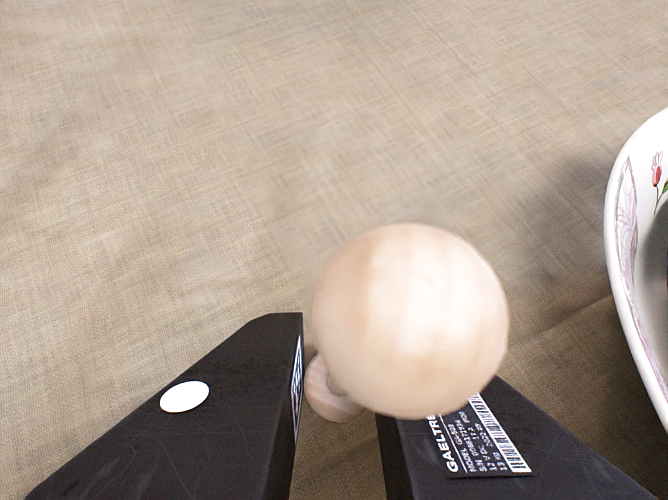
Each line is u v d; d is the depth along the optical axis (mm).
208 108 168
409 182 153
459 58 183
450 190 151
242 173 153
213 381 73
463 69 180
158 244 139
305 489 108
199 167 154
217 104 169
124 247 139
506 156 159
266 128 163
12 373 120
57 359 122
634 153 105
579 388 120
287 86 174
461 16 197
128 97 170
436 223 145
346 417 92
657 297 122
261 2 199
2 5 194
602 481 50
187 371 76
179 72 177
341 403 93
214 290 132
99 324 127
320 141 161
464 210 147
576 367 123
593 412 118
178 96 170
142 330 126
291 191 150
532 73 180
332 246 140
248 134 162
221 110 167
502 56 184
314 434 114
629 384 121
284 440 68
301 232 142
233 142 160
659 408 76
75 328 126
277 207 147
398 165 156
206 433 59
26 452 111
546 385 121
